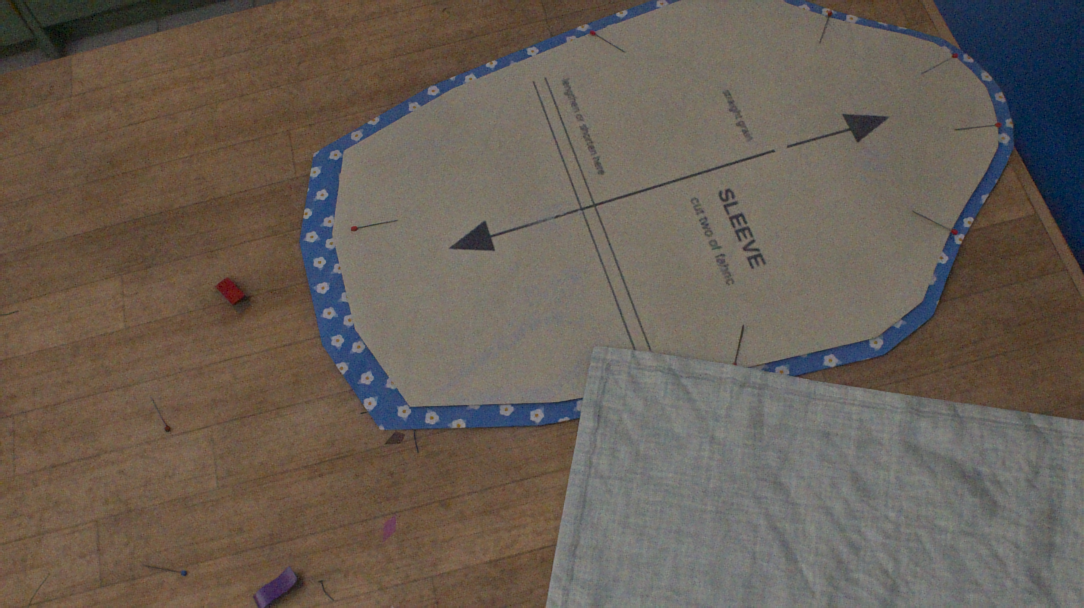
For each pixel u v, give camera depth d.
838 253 0.676
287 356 0.685
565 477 0.632
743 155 0.715
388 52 0.790
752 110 0.731
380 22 0.804
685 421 0.639
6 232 0.751
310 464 0.651
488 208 0.716
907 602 0.581
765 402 0.639
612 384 0.649
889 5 0.767
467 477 0.638
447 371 0.665
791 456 0.623
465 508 0.630
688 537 0.608
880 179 0.698
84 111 0.794
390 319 0.685
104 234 0.742
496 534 0.621
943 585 0.583
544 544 0.616
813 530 0.603
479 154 0.737
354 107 0.770
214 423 0.669
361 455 0.650
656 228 0.697
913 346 0.648
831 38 0.754
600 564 0.606
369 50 0.793
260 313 0.701
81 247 0.739
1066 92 1.549
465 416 0.653
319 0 0.821
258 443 0.660
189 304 0.710
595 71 0.759
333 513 0.636
